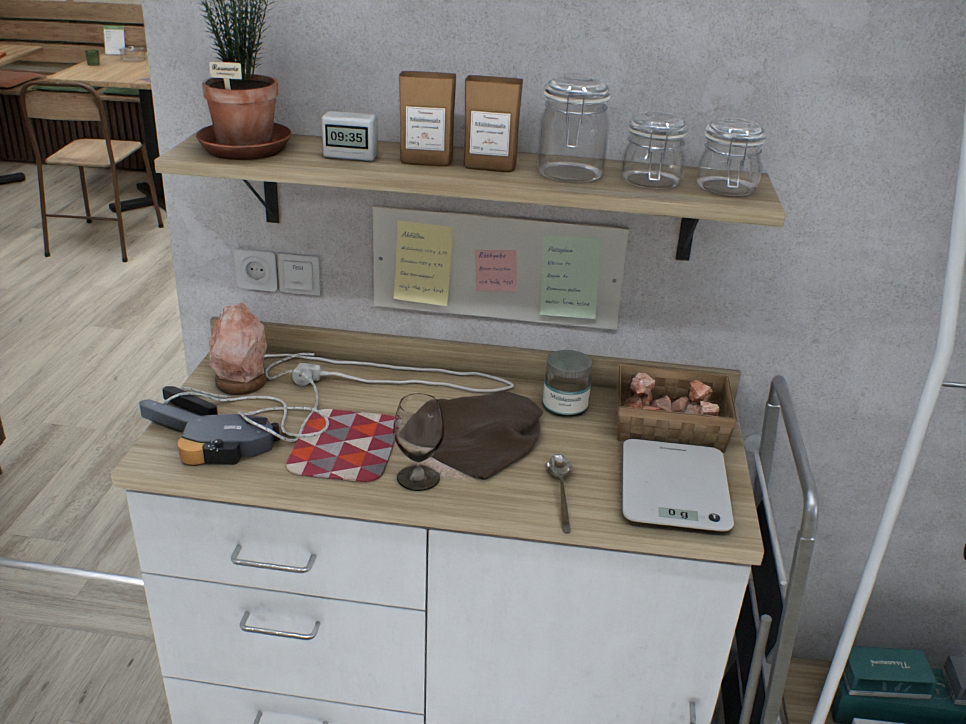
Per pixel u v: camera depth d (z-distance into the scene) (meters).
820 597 1.969
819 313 1.651
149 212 4.901
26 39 5.544
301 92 1.575
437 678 1.622
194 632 1.647
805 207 1.560
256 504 1.451
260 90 1.433
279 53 1.547
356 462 1.510
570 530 1.387
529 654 1.563
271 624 1.609
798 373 1.715
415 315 1.760
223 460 1.488
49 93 3.956
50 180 5.285
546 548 1.443
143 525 1.533
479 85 1.409
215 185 1.681
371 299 1.755
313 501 1.432
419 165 1.484
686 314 1.686
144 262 4.336
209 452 1.479
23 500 2.775
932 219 1.540
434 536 1.461
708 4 1.423
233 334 1.627
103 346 3.622
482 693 1.626
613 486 1.492
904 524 1.849
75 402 3.262
